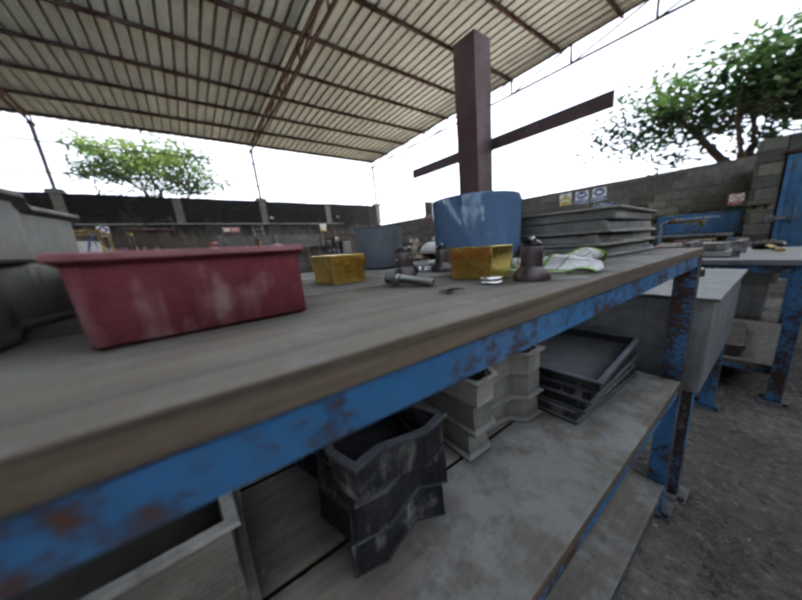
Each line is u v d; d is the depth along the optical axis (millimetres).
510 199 456
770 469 851
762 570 604
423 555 320
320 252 9873
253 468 102
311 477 441
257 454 102
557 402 551
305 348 125
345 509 332
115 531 81
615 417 538
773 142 3518
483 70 1060
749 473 842
